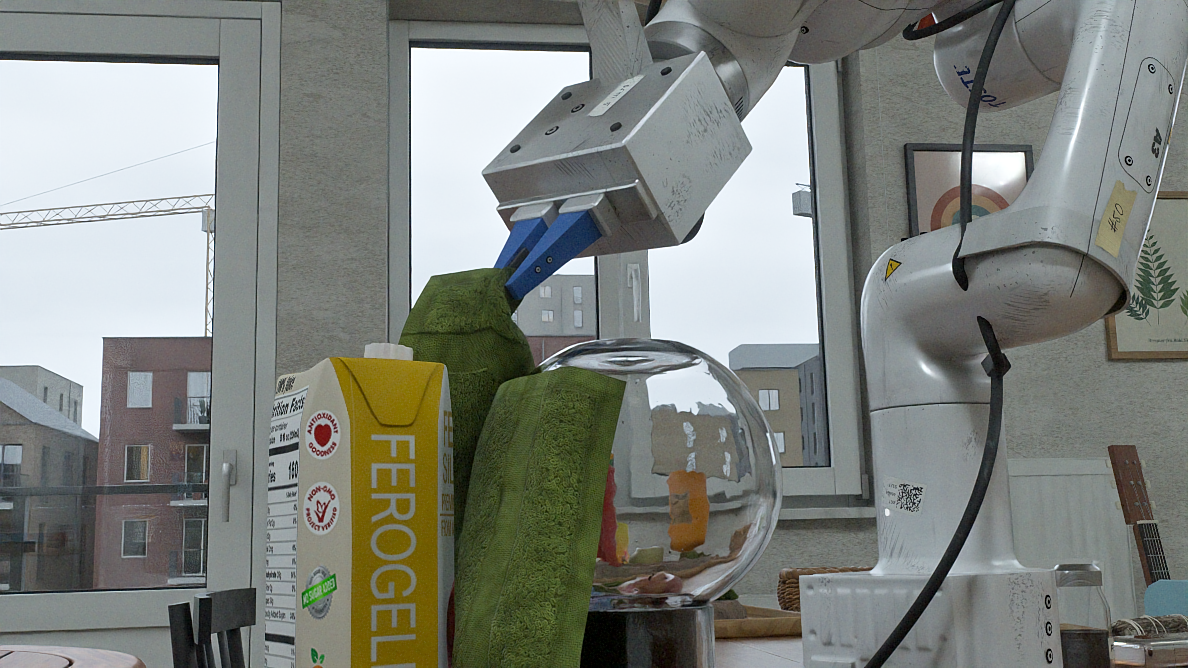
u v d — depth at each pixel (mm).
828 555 3060
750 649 1356
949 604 686
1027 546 3014
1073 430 3192
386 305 3072
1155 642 1058
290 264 3012
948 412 754
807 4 691
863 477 3182
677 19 702
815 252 3299
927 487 750
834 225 3279
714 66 685
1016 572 716
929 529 746
